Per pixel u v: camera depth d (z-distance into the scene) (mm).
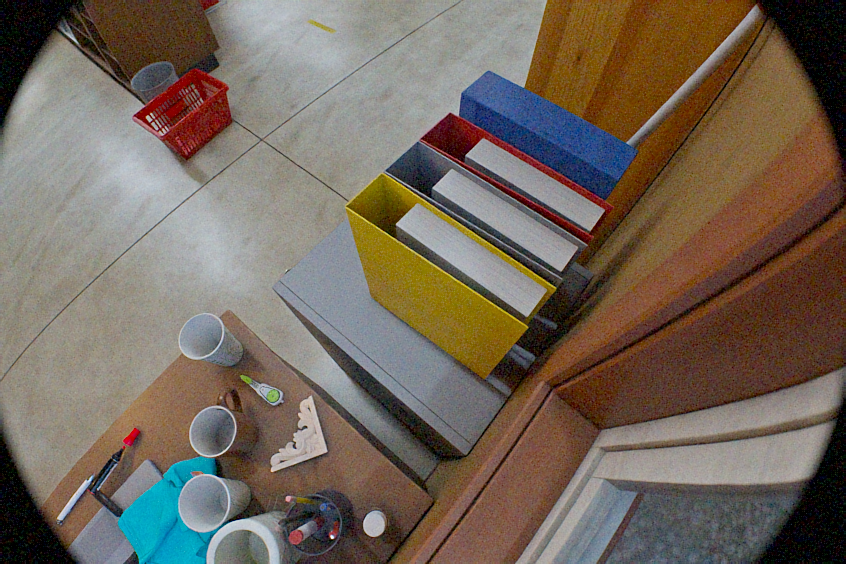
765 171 161
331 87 2118
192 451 633
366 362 742
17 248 1690
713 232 187
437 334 696
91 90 2202
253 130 1981
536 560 304
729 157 316
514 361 742
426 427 786
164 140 1681
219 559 472
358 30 2362
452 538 331
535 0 2537
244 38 2358
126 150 1947
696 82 570
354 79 2146
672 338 203
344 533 581
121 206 1782
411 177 617
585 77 893
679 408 248
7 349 1459
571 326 606
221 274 1617
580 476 336
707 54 670
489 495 347
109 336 1496
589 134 513
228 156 1905
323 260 839
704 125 653
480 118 561
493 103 538
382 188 563
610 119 931
